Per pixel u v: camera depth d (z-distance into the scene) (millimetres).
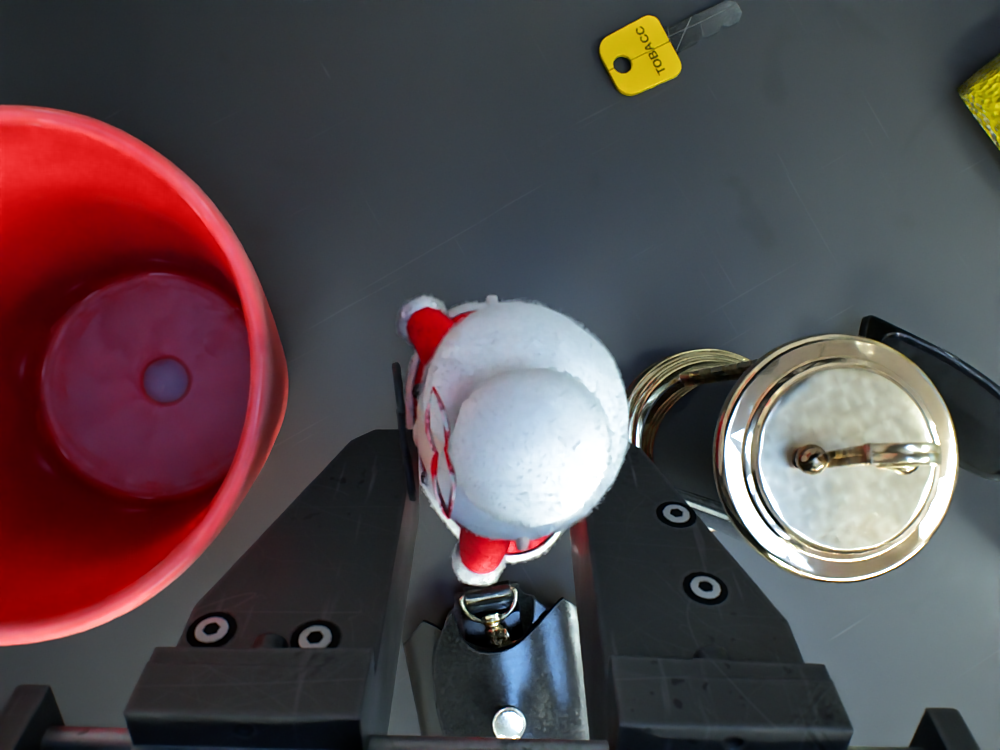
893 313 274
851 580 169
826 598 267
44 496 227
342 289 263
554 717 244
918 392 171
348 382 261
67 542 208
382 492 171
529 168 268
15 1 261
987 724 269
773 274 272
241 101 264
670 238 270
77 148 172
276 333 192
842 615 267
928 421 170
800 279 272
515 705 242
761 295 271
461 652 244
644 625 142
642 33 270
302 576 150
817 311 272
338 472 177
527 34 270
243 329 252
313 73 265
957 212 277
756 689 123
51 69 260
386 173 265
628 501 171
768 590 266
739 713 119
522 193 268
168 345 250
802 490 166
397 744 126
